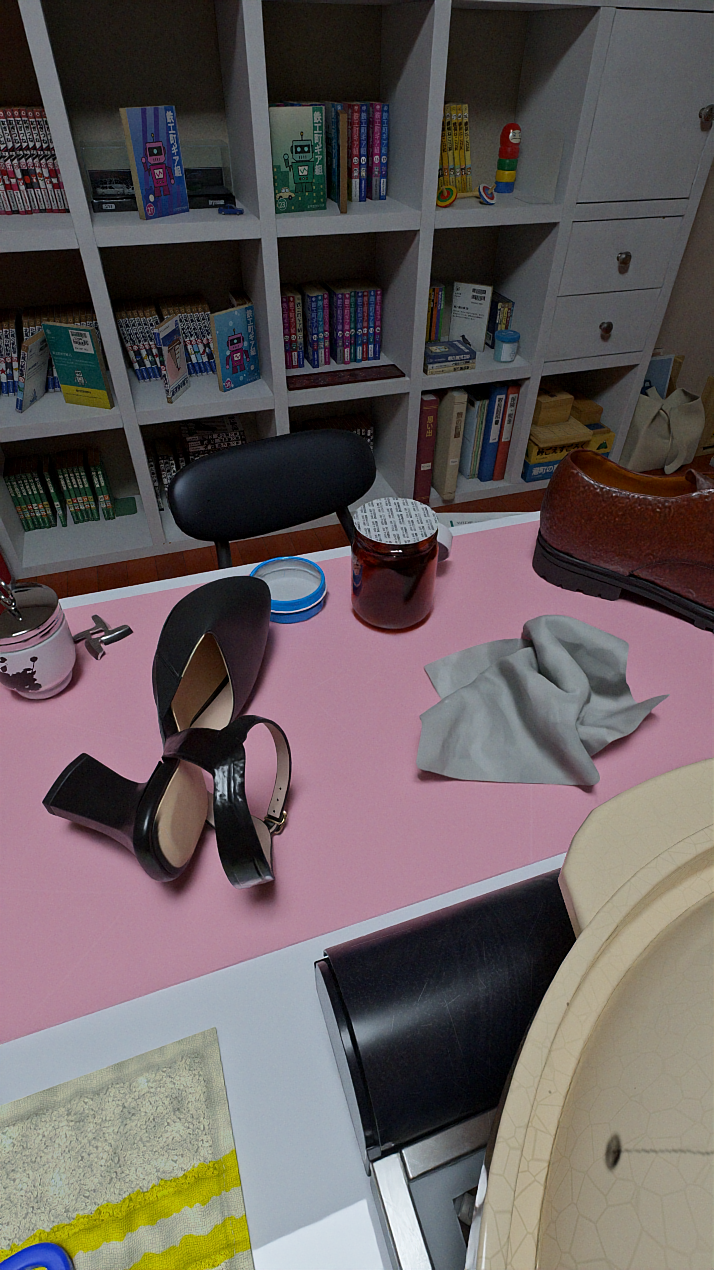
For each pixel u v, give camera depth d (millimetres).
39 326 1513
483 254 1854
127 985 331
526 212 1533
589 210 1579
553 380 2208
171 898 365
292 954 347
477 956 267
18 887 369
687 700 484
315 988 334
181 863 343
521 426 1931
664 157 1557
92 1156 279
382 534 477
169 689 397
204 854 386
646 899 188
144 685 487
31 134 1294
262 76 1214
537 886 300
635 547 523
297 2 1379
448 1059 247
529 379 1839
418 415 1792
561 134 1484
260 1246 262
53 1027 319
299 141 1351
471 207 1508
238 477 811
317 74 1468
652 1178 126
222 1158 279
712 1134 126
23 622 423
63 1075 304
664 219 1659
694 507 491
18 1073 305
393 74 1444
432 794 419
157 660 407
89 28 1303
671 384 2263
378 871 379
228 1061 310
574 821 406
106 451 1866
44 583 1707
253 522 826
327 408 2004
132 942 347
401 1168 242
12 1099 297
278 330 1522
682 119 1514
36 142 1299
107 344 1423
